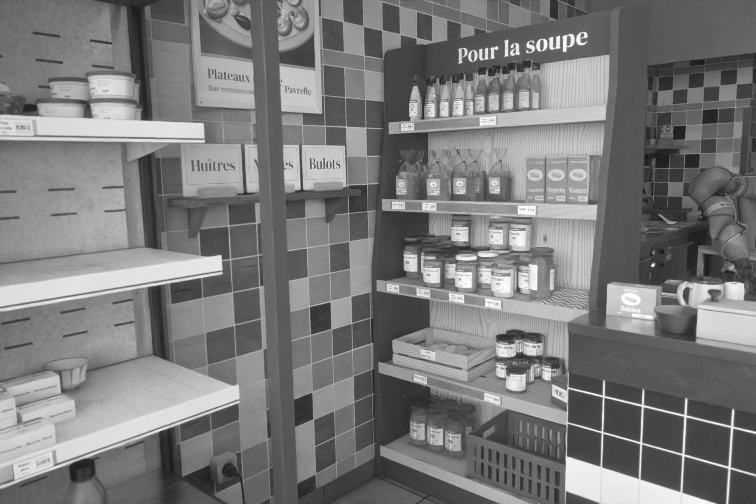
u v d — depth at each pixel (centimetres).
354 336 240.8
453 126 221.0
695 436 146.2
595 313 171.2
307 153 207.1
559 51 215.8
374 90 238.1
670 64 465.5
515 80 230.4
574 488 169.3
